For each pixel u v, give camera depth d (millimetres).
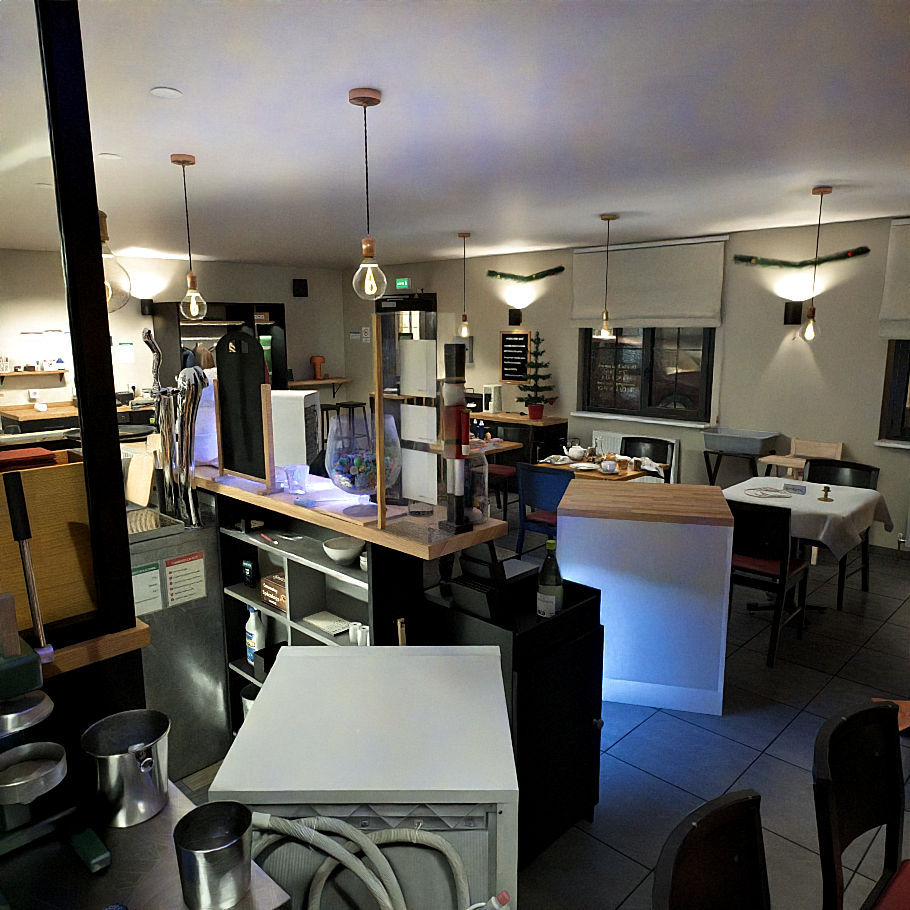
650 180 3705
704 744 3071
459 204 4407
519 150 3033
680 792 2761
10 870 1181
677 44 1891
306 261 8405
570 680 2338
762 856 1452
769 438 5705
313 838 1384
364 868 1389
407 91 2252
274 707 1711
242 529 2743
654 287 6458
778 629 3730
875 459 5457
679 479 6597
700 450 6418
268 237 6044
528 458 6529
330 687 1802
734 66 2059
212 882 1077
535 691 2202
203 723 2906
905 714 3281
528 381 7641
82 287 1280
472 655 1973
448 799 1413
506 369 7839
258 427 2576
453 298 8265
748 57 1990
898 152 3149
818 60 2021
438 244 6655
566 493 3595
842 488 4377
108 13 1686
